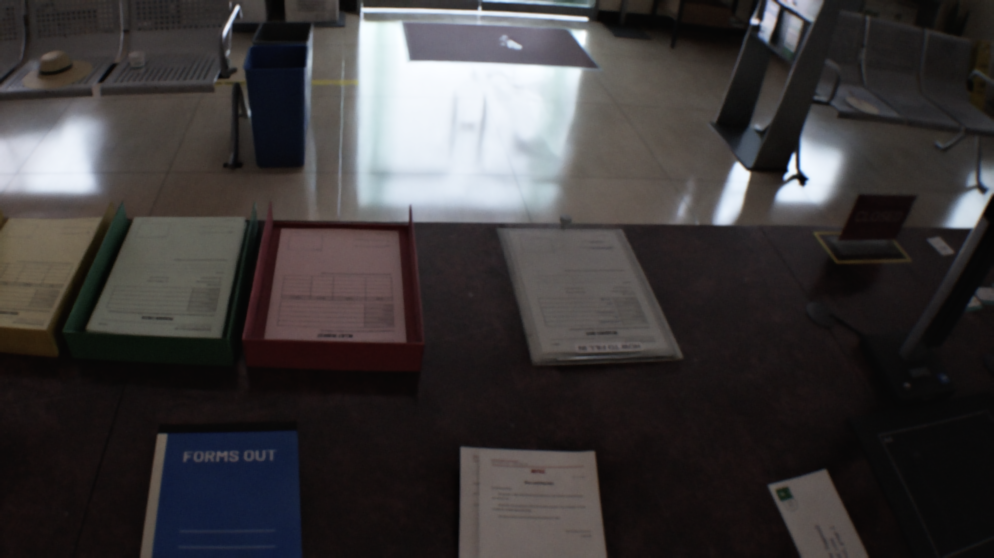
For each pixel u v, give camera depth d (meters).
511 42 4.267
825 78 2.914
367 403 0.864
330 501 0.742
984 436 0.675
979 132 2.542
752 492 0.696
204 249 1.101
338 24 4.535
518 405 0.849
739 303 0.984
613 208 2.688
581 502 0.690
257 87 2.733
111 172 2.997
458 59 4.010
